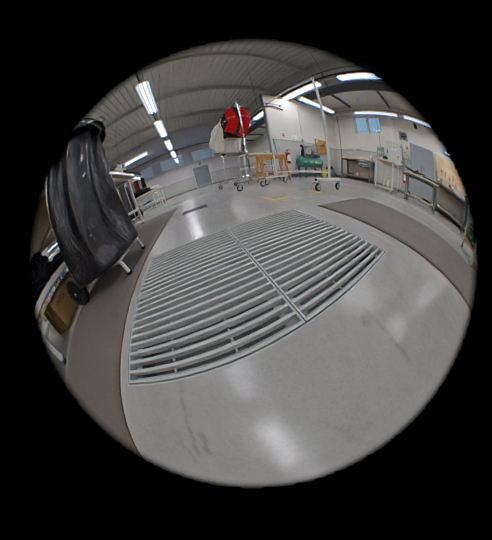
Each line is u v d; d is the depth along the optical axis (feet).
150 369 0.570
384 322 0.583
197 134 26.451
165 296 1.202
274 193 4.366
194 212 4.014
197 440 0.220
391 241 1.251
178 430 0.251
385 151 6.246
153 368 0.580
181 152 27.910
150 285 1.320
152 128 14.452
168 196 33.565
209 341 0.763
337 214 2.140
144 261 1.822
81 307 1.062
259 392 0.485
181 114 15.550
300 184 6.114
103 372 0.382
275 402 0.428
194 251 1.810
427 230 1.280
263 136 23.231
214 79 6.551
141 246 2.510
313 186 5.299
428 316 0.383
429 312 0.396
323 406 0.348
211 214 3.256
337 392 0.385
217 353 0.711
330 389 0.413
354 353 0.523
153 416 0.281
